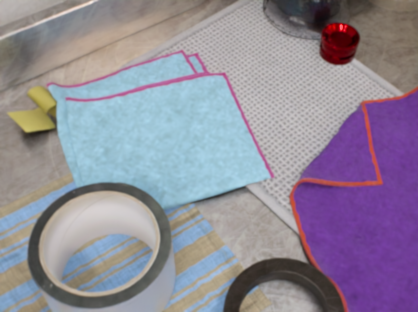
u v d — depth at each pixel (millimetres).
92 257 543
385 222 578
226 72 686
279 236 567
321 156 608
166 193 573
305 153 623
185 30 727
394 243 565
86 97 652
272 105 659
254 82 678
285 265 528
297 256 555
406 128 646
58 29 644
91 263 540
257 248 558
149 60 686
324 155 608
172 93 653
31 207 571
